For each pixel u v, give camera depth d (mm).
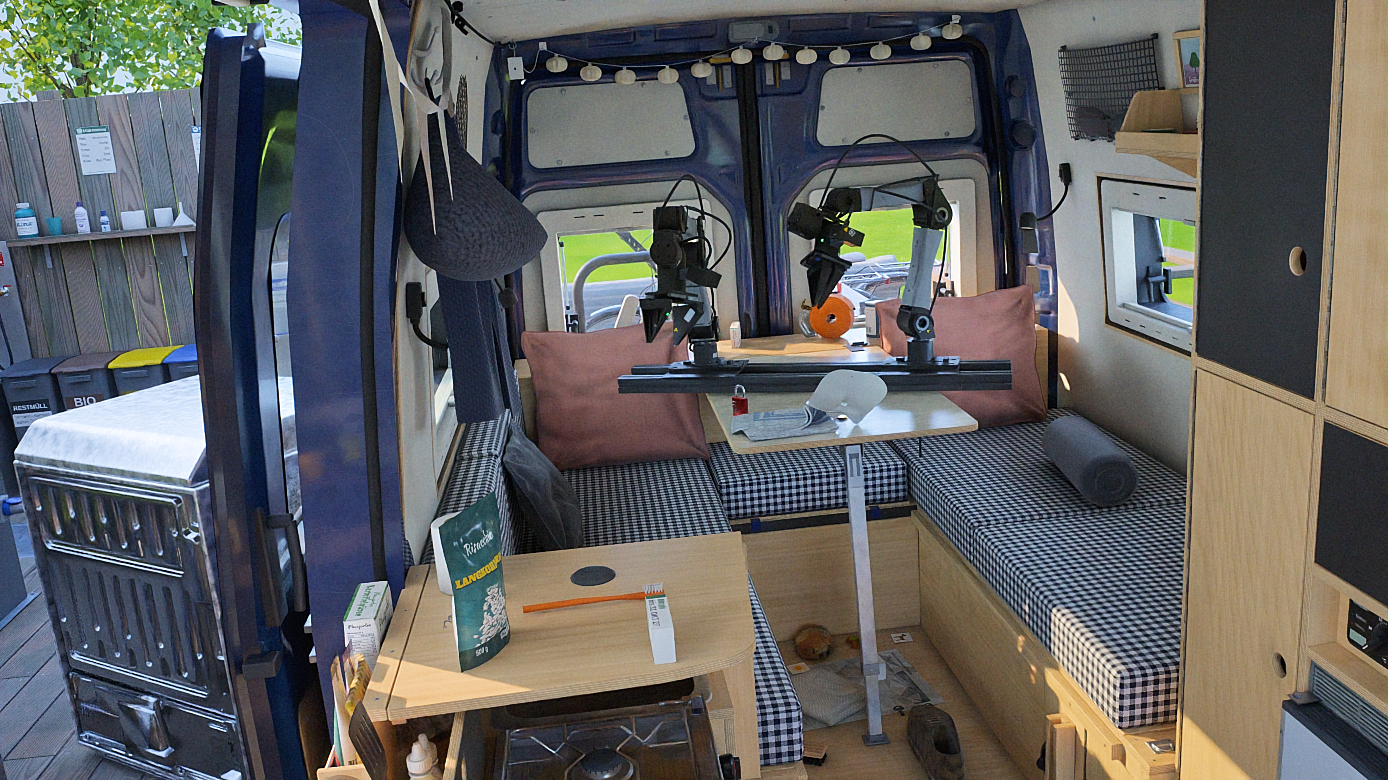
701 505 2807
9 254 5862
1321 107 1299
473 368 1913
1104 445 2644
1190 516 1685
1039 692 2269
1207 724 1691
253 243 1512
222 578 1562
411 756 1346
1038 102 3334
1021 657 2354
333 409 1570
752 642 1405
